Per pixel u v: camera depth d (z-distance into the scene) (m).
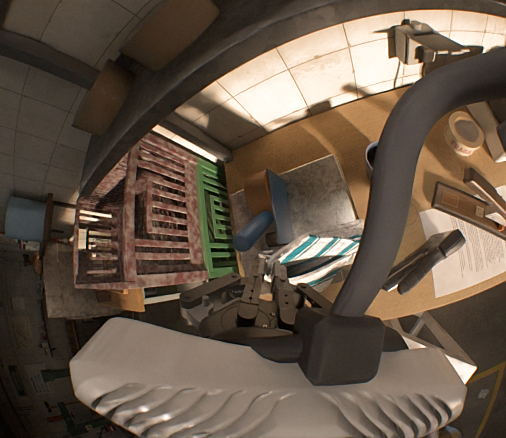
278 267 0.196
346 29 0.262
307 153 0.533
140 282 0.357
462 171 0.324
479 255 0.284
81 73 0.208
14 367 0.939
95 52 0.207
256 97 0.454
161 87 0.137
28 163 0.373
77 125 0.173
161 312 2.057
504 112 0.166
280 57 0.340
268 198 0.398
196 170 0.622
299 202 0.475
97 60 0.226
